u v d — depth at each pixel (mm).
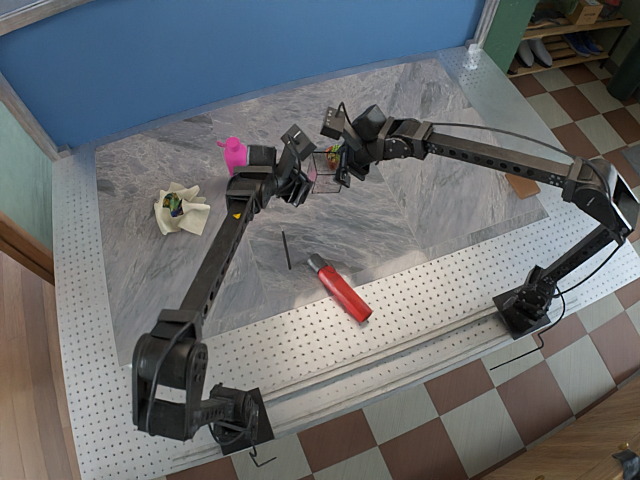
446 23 1520
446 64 1603
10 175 1453
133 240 1221
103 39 1086
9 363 1709
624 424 1145
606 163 621
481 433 1625
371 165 1354
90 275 1168
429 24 1499
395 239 1232
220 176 1329
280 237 1230
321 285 1163
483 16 1520
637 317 1850
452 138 785
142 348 473
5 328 1787
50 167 1895
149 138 1406
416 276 1180
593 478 896
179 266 1184
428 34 1547
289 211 1271
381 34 1474
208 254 628
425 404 1684
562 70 2688
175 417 484
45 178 1800
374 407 1678
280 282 1166
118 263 1186
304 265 1190
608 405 1475
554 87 2593
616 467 875
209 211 1269
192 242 1220
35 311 1833
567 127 2420
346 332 1105
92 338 1081
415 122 831
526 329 1045
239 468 1560
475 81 1561
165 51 1216
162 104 1401
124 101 1320
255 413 932
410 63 1597
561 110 2489
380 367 1063
